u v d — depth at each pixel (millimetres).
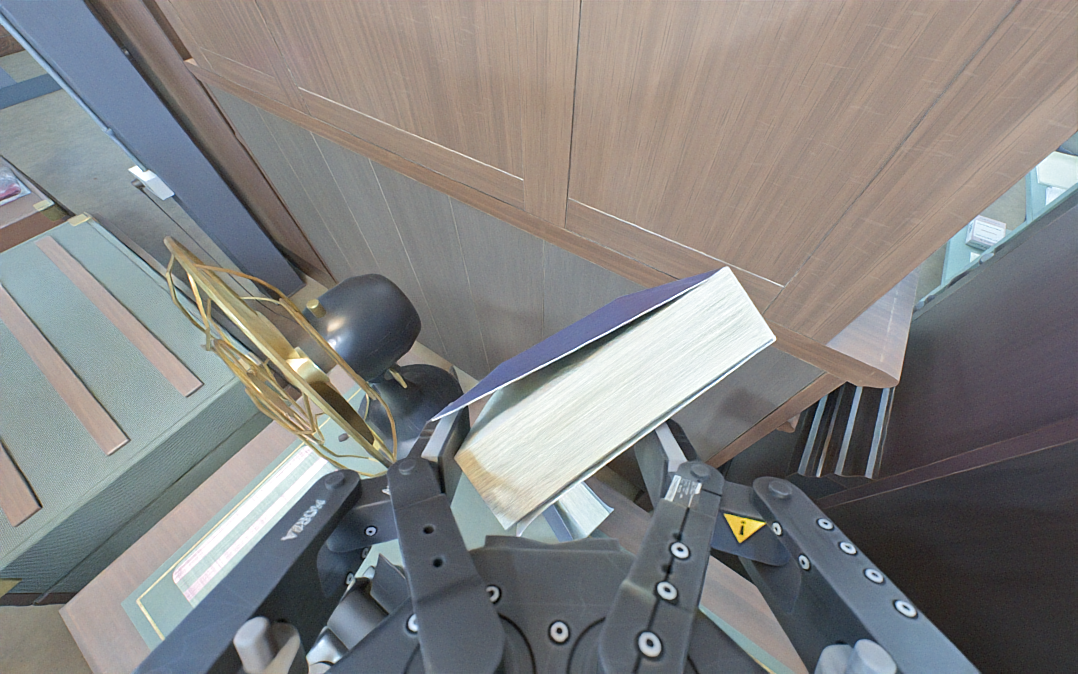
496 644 57
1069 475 344
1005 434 359
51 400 703
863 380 411
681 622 59
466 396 157
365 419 590
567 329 268
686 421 683
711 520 82
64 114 2807
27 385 722
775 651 450
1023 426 346
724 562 1068
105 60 1004
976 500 422
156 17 867
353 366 390
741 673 60
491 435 125
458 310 945
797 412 503
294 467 576
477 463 126
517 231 584
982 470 392
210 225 1377
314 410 632
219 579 496
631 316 128
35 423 678
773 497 95
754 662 62
